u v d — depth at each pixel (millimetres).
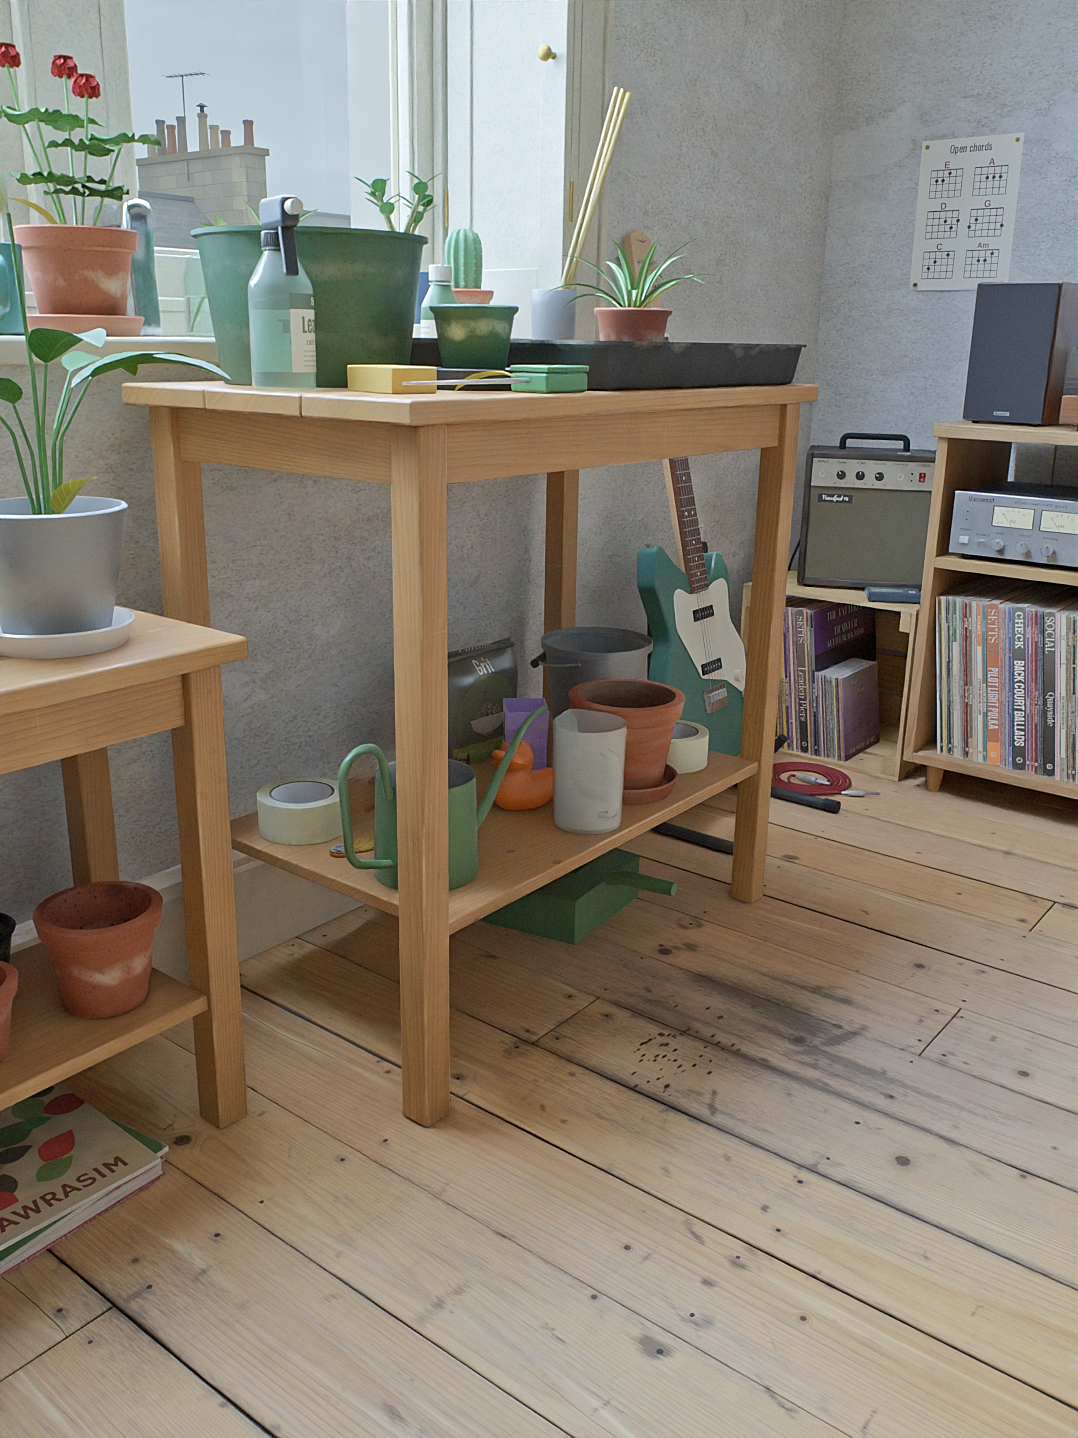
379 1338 1087
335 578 1761
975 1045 1562
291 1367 1055
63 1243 1194
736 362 1581
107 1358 1060
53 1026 1255
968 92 2474
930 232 2580
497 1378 1048
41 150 1520
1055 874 2074
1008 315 2178
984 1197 1282
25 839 1450
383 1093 1442
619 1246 1204
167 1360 1059
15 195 1525
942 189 2546
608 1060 1516
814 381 2814
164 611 1473
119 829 1552
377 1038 1554
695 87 2223
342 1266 1171
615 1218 1243
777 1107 1428
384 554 1829
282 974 1705
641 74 2091
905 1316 1122
